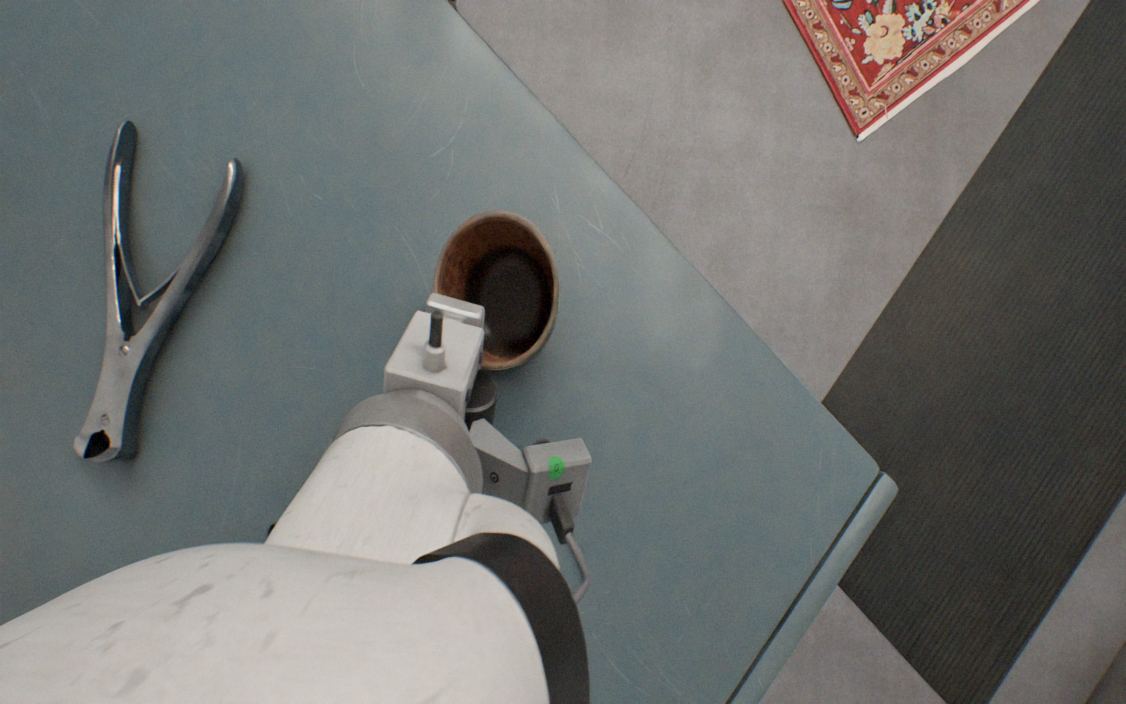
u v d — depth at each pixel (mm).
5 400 424
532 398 421
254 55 430
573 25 1448
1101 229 1421
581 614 416
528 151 427
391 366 268
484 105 428
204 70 430
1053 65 1432
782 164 1434
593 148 1438
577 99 1442
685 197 1433
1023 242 1419
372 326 424
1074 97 1432
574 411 421
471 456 256
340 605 110
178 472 421
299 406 422
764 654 416
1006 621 1394
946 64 1430
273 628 103
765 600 416
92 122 430
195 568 113
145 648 89
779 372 421
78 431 423
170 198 428
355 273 425
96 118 430
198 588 106
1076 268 1417
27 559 420
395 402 246
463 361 285
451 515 203
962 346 1412
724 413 420
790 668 1396
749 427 420
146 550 420
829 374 1418
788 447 419
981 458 1404
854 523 418
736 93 1440
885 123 1436
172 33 431
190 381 423
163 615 97
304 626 105
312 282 425
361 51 430
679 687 414
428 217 426
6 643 83
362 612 109
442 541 194
